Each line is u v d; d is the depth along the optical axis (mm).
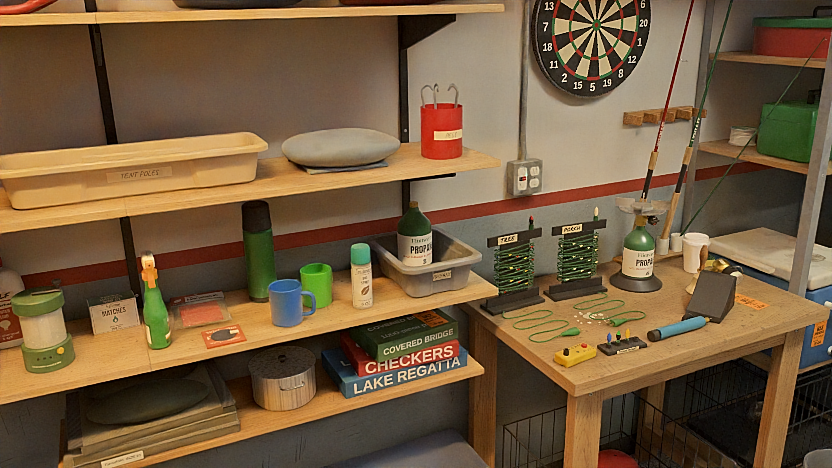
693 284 2183
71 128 1608
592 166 2317
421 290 1791
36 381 1437
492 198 2178
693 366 1925
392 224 2048
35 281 1667
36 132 1580
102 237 1706
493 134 2113
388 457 2156
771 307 2076
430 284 1796
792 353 2111
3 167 1423
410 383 1908
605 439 2738
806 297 2223
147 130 1681
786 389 2152
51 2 1443
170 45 1650
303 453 2140
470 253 1854
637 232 2204
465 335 2285
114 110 1637
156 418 1640
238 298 1826
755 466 2250
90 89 1603
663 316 2032
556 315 2052
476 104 2058
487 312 2081
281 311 1638
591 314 2049
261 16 1395
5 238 1613
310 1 1763
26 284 1661
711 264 2401
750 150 2343
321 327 1656
